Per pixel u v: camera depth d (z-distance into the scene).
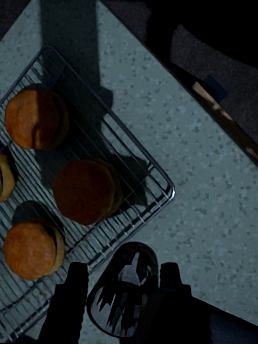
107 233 0.458
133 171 0.441
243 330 0.082
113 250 0.436
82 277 0.257
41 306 0.501
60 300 0.229
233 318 0.083
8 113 0.432
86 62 0.456
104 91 0.449
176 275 0.260
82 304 0.252
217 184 0.406
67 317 0.214
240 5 1.112
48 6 0.472
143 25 1.229
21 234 0.433
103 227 0.460
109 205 0.399
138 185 0.433
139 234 0.443
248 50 1.112
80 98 0.462
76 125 0.466
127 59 0.436
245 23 1.110
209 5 1.146
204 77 1.165
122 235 0.451
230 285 0.406
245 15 1.108
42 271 0.430
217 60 1.148
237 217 0.400
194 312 0.082
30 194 0.497
